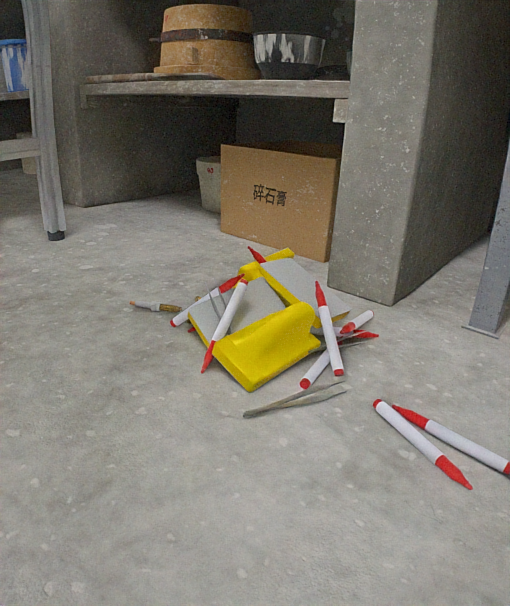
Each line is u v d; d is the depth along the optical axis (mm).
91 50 1059
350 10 1162
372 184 631
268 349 480
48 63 785
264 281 592
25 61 1488
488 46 715
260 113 1475
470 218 919
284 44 739
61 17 1007
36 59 763
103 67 1103
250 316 555
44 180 861
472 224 952
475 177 858
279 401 442
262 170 890
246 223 965
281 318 493
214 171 1148
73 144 1128
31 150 820
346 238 686
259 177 901
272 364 479
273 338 482
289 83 690
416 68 540
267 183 891
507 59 853
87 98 1067
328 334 514
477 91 722
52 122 834
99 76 1010
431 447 381
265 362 476
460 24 575
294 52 746
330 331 516
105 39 1077
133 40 1141
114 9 1063
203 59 951
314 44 751
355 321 571
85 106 1077
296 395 446
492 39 724
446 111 615
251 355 477
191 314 530
